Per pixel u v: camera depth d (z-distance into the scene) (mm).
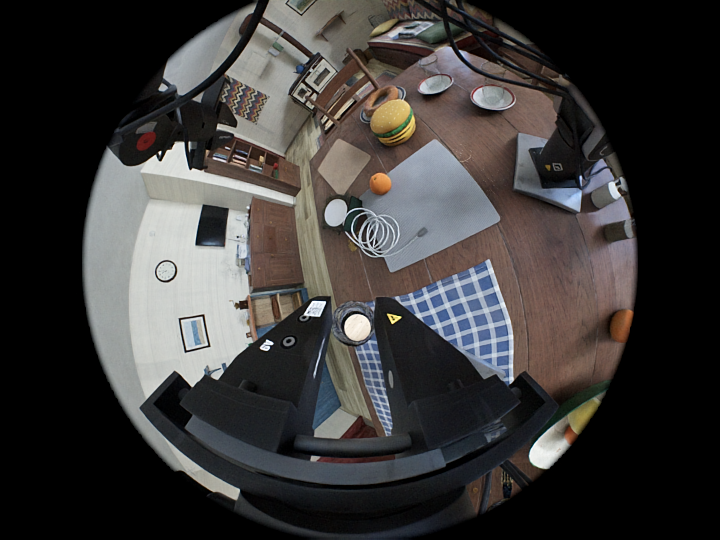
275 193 1983
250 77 979
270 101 1620
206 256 1288
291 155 2720
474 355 200
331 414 1395
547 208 118
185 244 1069
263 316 1698
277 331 56
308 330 59
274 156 1870
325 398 1468
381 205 340
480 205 199
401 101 211
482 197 195
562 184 82
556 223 109
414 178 281
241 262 1604
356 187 400
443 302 251
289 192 2153
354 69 364
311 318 68
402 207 304
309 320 67
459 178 219
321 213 515
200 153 102
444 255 252
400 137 273
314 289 1854
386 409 322
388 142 298
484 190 194
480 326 201
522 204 150
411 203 290
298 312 73
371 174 363
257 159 1772
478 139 181
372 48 773
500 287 183
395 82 281
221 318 1247
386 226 333
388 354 53
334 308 1584
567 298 94
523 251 155
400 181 304
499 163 165
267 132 2270
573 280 87
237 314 1431
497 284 186
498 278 186
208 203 1366
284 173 1948
